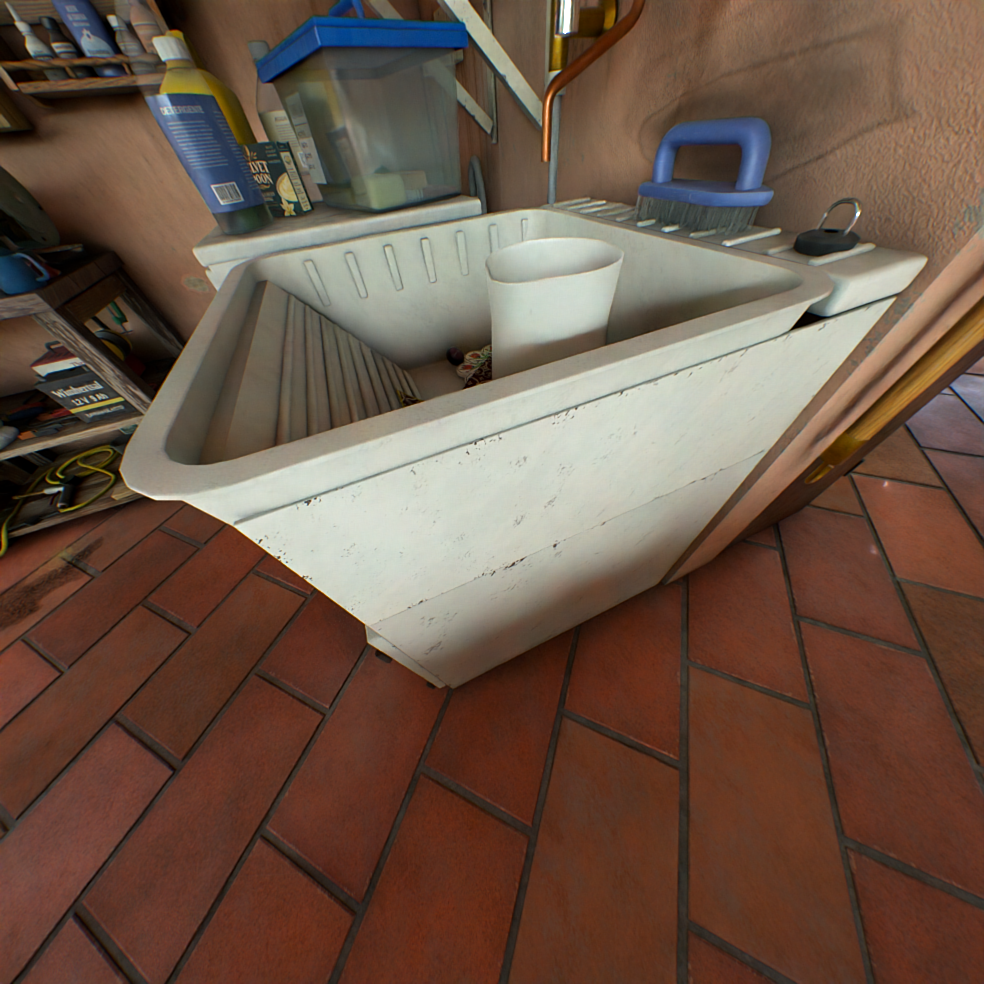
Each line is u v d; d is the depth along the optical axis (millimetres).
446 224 503
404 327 573
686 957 431
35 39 681
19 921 498
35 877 528
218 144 415
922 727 562
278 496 163
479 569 315
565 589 484
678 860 487
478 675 667
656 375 219
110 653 764
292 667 710
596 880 479
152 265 1014
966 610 678
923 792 511
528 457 222
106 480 1123
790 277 256
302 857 521
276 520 171
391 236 485
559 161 598
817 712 588
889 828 489
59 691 716
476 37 476
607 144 492
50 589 898
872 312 275
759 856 481
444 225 502
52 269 758
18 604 874
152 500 1104
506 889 480
